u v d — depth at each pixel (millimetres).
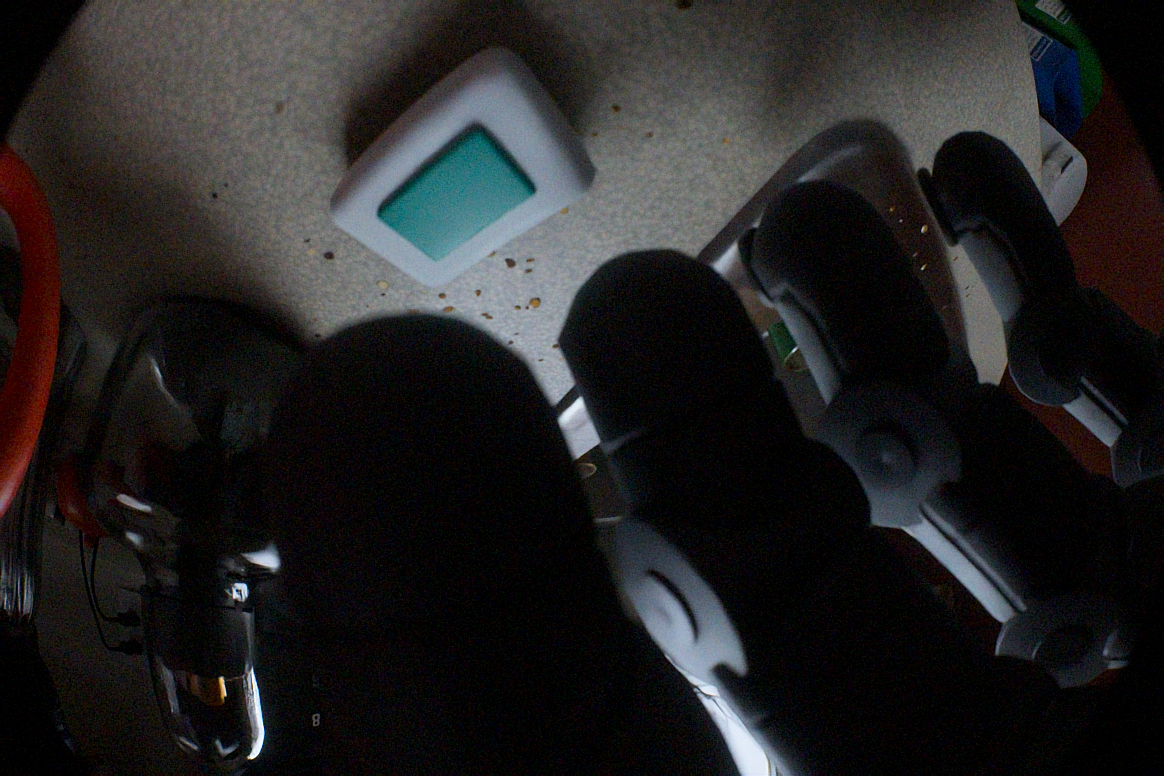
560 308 89
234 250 52
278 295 66
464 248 53
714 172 59
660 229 71
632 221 69
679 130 51
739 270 79
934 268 81
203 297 58
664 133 52
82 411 71
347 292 71
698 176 60
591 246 73
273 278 62
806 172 55
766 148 54
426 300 79
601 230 70
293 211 50
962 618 571
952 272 89
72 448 96
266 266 58
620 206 65
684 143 54
